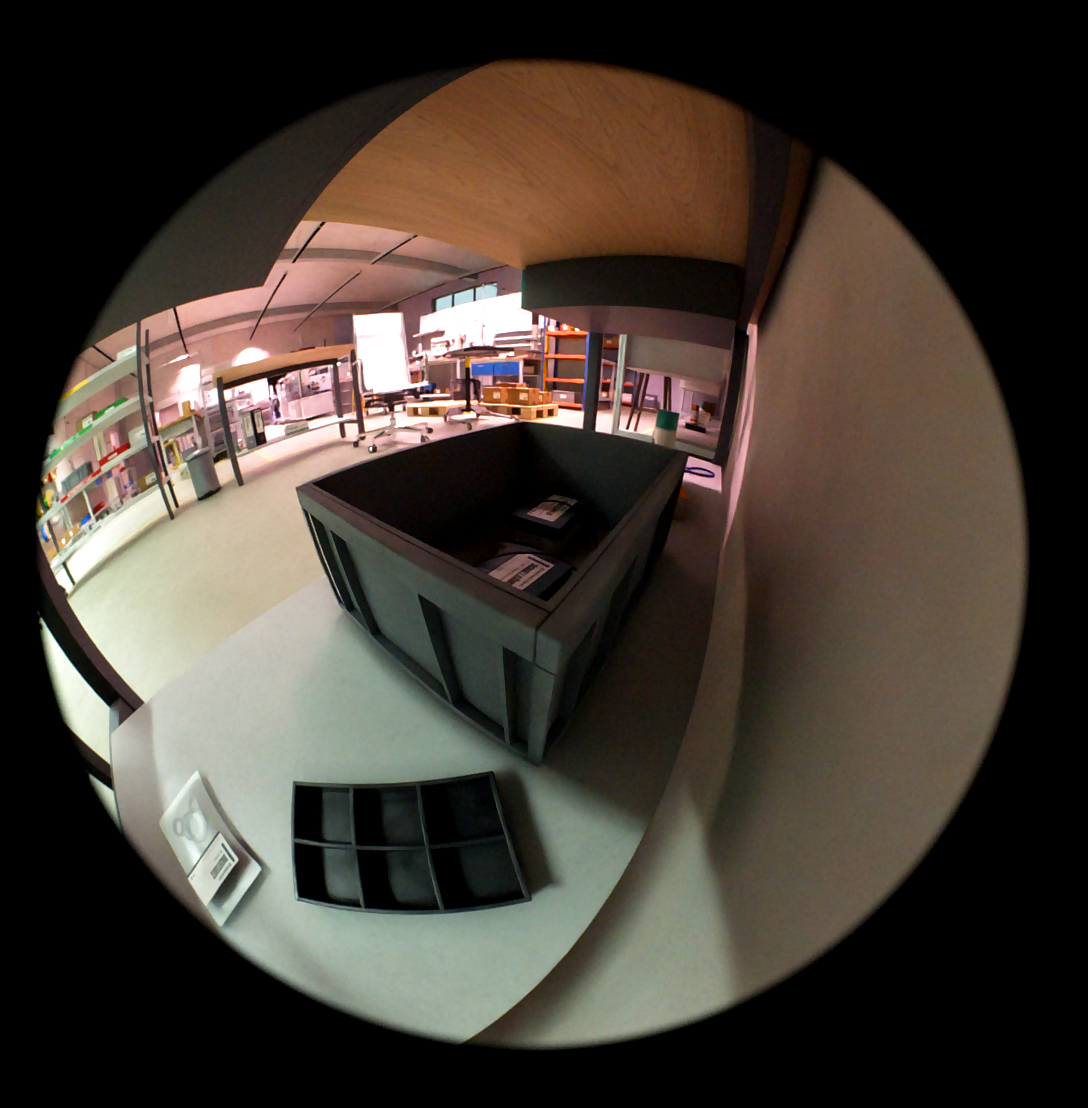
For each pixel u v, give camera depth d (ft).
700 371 4.166
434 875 0.342
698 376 4.235
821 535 0.590
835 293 0.365
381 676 0.843
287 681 0.749
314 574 2.363
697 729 1.066
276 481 4.858
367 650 0.923
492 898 0.337
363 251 11.418
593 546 1.480
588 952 0.316
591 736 0.721
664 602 1.195
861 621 0.317
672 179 0.510
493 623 0.387
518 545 1.156
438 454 1.207
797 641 0.565
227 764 0.424
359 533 0.533
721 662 1.220
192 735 0.428
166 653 1.182
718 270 1.288
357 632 0.986
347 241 9.379
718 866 0.304
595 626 0.485
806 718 0.375
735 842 0.324
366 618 0.869
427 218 1.018
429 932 0.240
